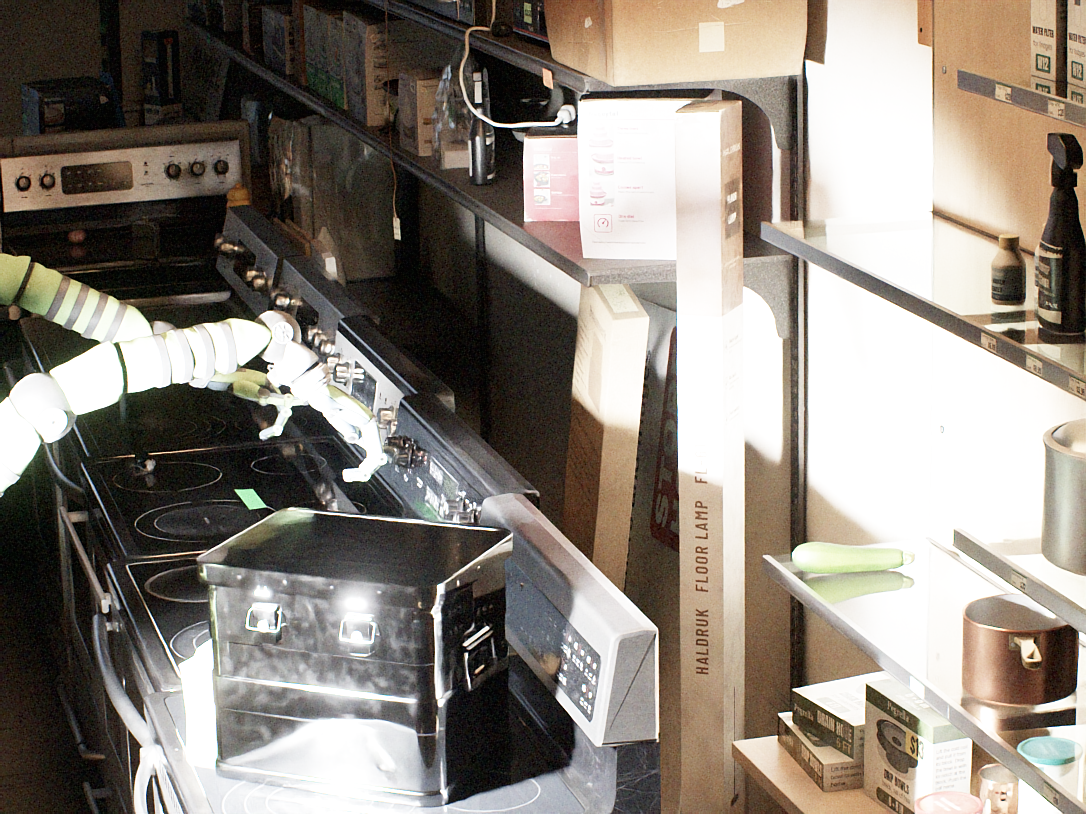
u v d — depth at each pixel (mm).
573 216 5894
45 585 7523
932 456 4734
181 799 4250
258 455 6116
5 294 4624
